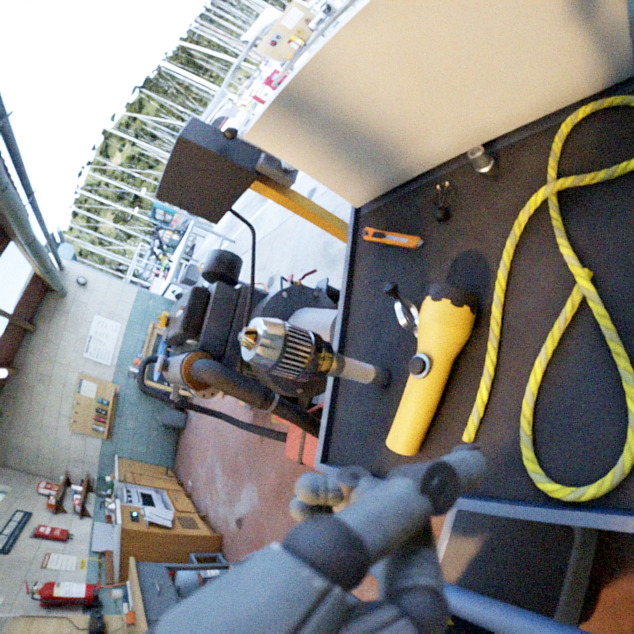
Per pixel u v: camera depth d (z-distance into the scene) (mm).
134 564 1055
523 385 220
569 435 167
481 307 286
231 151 584
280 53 2995
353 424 379
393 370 359
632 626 236
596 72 161
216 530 2019
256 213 3923
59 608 831
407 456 295
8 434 2138
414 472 58
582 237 200
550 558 351
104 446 2974
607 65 148
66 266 3049
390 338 381
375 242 470
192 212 779
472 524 538
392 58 241
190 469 2936
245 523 1724
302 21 2491
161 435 3530
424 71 247
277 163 621
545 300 225
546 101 221
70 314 3022
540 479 165
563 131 218
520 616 96
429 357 275
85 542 1584
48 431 2516
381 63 250
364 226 509
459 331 261
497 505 184
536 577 350
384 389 359
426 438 286
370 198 493
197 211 773
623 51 129
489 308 277
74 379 2917
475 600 123
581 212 203
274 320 271
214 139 560
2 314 1677
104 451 2954
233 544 1745
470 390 266
